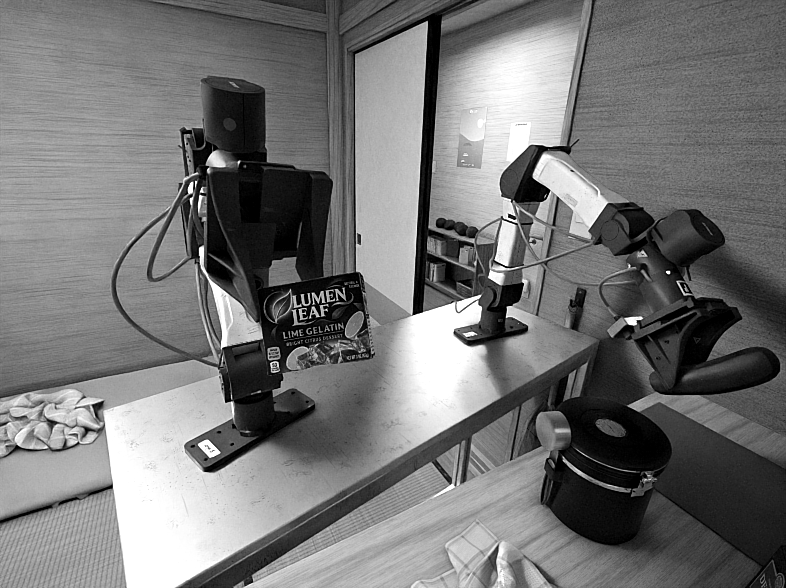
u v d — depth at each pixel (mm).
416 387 745
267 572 1297
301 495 506
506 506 512
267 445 588
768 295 746
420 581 406
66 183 1890
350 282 308
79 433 1713
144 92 1921
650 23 856
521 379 784
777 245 725
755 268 758
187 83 1993
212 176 291
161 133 2008
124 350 2260
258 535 452
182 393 702
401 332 967
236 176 301
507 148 3186
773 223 725
